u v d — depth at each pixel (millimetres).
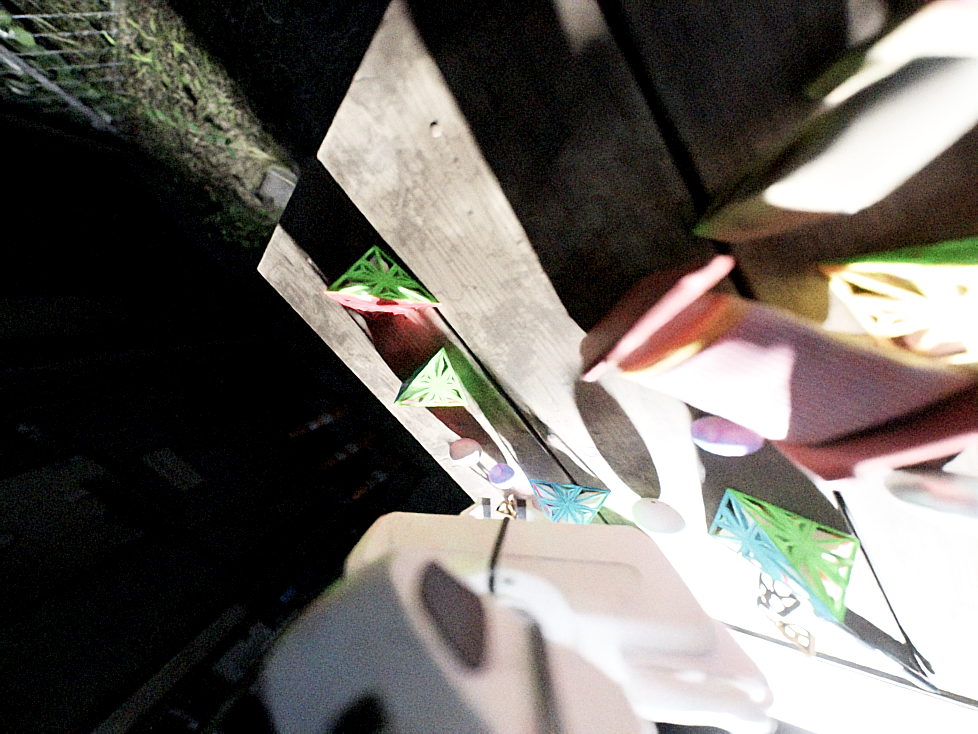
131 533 2804
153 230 1625
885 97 61
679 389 113
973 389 81
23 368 809
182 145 1188
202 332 2227
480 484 355
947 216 103
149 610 1326
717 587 274
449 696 56
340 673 64
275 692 69
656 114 124
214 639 1372
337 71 782
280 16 765
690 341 98
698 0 99
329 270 254
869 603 210
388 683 60
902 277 106
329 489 1847
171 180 1340
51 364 852
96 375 2770
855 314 127
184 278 1843
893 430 89
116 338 2705
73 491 2632
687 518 240
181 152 1214
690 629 98
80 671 1121
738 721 79
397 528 167
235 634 1435
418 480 1891
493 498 362
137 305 2423
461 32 130
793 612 249
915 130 62
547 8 115
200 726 819
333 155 190
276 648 76
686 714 81
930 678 228
